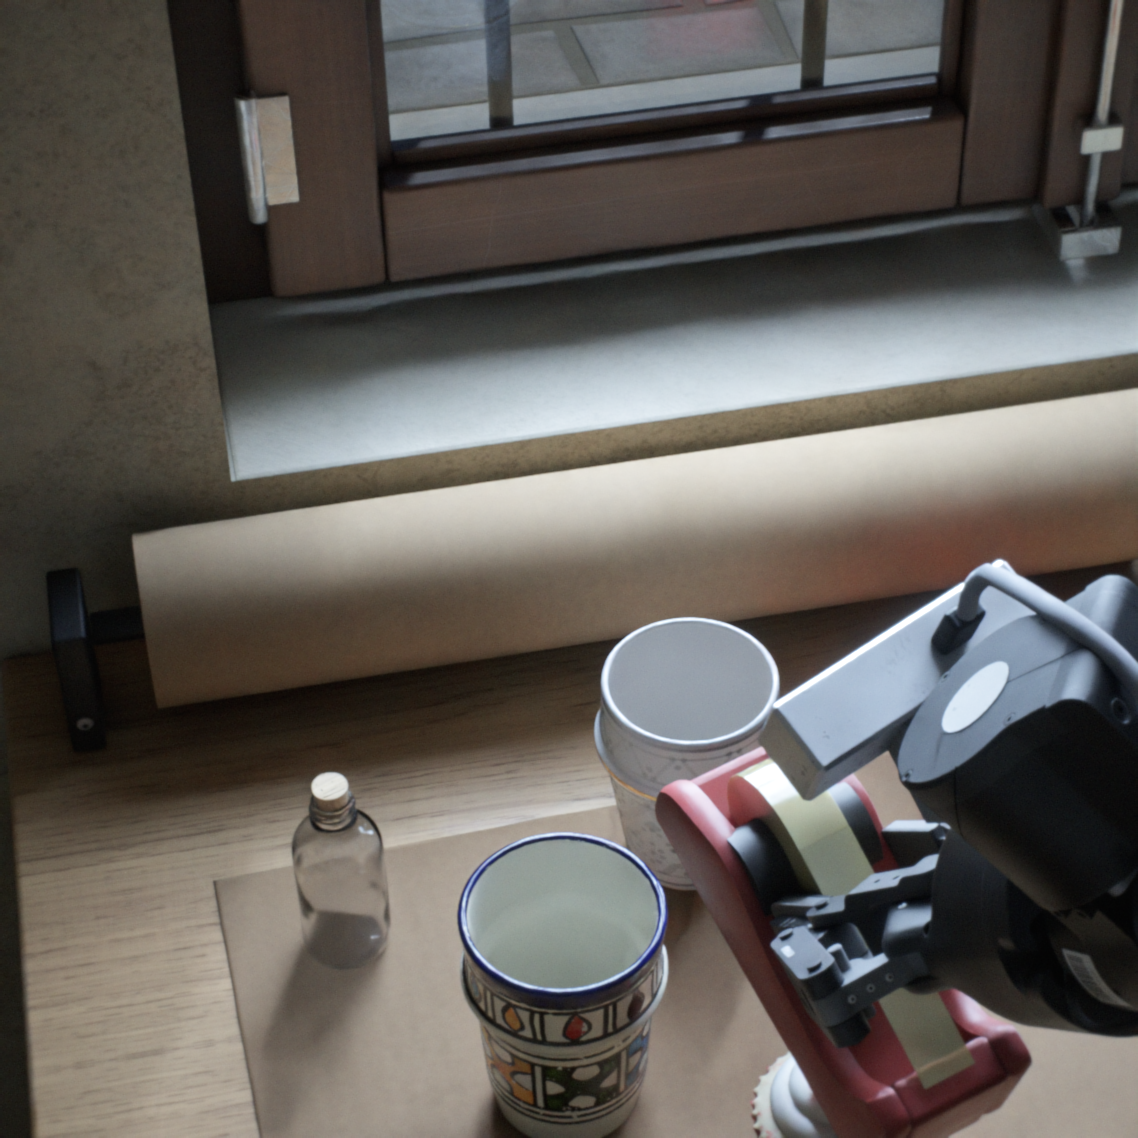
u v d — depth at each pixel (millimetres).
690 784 939
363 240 1339
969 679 713
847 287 1409
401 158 1333
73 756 1297
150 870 1244
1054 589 1370
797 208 1379
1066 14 1319
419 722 1310
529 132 1341
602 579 1272
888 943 803
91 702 1278
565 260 1431
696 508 1279
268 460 1317
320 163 1304
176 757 1296
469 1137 1133
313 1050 1168
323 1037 1173
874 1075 907
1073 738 665
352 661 1271
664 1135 1132
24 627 1345
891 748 800
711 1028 1173
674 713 1233
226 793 1278
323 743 1301
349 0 1248
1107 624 675
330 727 1309
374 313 1400
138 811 1271
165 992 1192
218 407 1273
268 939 1213
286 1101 1148
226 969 1201
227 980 1197
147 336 1238
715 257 1430
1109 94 1342
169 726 1311
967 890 765
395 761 1291
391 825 1262
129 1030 1178
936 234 1442
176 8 1286
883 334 1380
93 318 1226
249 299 1411
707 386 1352
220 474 1301
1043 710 664
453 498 1282
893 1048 912
